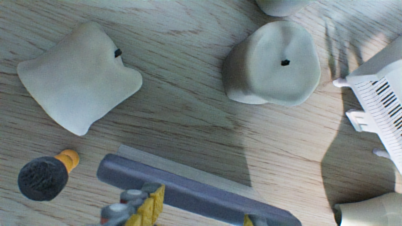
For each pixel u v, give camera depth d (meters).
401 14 0.336
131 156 0.257
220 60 0.303
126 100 0.289
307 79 0.244
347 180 0.343
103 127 0.287
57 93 0.211
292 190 0.331
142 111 0.293
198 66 0.299
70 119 0.223
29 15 0.267
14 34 0.266
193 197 0.195
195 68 0.299
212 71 0.302
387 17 0.334
